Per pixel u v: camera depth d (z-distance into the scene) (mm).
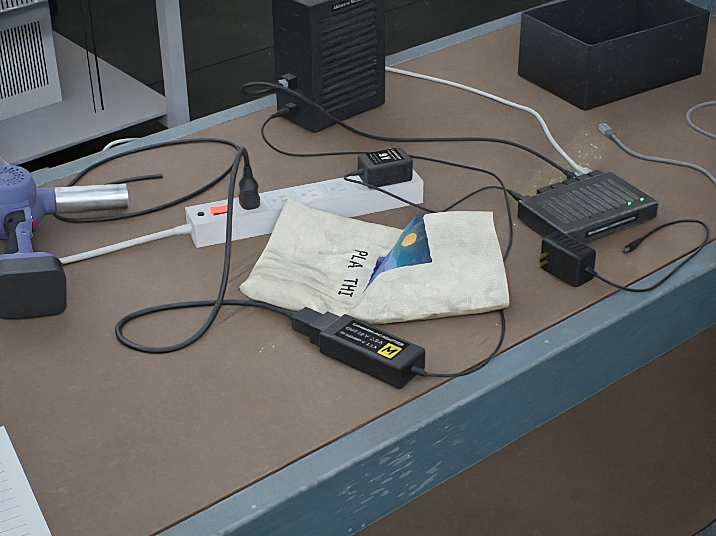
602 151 1836
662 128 1898
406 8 4740
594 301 1509
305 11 1790
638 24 2154
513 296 1520
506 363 1409
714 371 2349
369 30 1881
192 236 1633
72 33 4566
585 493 2075
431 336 1452
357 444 1295
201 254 1607
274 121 1930
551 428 2215
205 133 1898
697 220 1660
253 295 1477
